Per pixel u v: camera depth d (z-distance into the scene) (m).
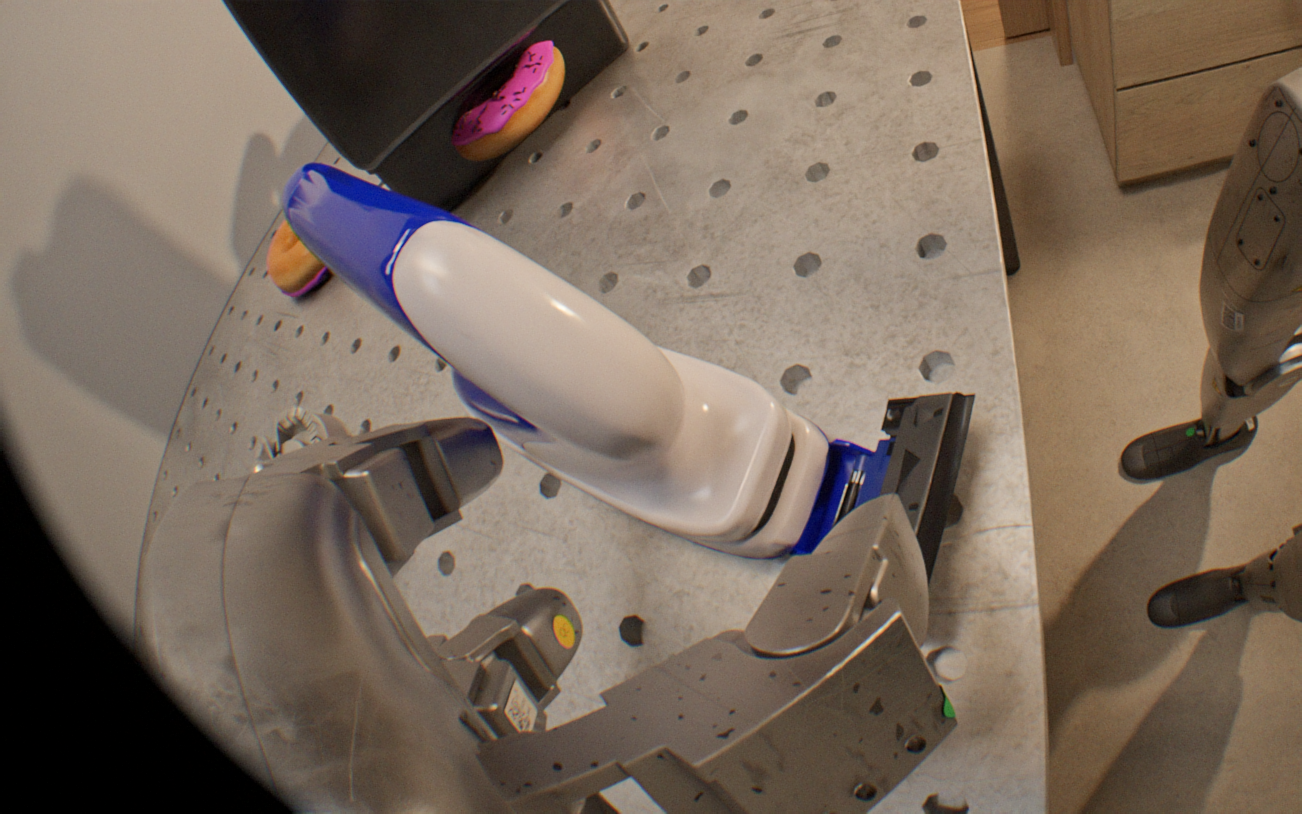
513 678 0.062
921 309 0.209
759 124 0.323
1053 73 1.381
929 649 0.111
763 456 0.133
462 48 0.294
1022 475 0.150
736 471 0.129
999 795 0.064
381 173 0.297
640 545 0.152
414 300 0.089
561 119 0.389
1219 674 0.371
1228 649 0.397
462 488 0.096
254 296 0.318
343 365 0.242
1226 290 0.344
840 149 0.290
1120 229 1.006
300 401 0.225
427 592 0.129
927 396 0.162
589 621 0.126
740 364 0.209
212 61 0.369
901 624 0.051
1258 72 0.856
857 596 0.058
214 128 0.360
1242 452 0.623
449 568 0.145
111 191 0.211
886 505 0.089
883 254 0.234
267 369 0.244
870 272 0.229
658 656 0.116
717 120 0.337
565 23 0.390
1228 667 0.374
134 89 0.261
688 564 0.145
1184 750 0.290
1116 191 1.073
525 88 0.341
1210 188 1.002
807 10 0.404
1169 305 0.858
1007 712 0.088
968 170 0.257
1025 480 0.148
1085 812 0.250
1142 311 0.868
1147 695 0.385
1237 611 0.438
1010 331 0.192
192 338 0.259
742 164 0.301
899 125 0.292
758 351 0.212
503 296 0.098
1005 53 1.490
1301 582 0.186
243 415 0.208
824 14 0.394
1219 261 0.353
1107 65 0.916
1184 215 0.979
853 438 0.175
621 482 0.123
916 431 0.154
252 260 0.367
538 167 0.351
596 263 0.271
